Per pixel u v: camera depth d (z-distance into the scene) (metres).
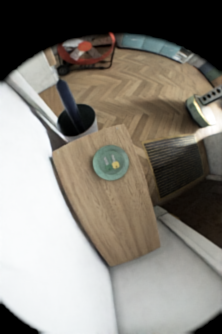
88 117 0.404
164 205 0.905
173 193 0.930
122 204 0.357
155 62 0.476
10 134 0.098
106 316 0.125
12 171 0.114
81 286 0.166
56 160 0.295
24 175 0.153
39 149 0.235
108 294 0.245
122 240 0.389
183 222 0.559
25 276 0.059
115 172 0.327
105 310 0.150
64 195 0.346
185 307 0.093
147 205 0.371
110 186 0.339
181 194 0.947
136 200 0.361
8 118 0.076
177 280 0.231
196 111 0.594
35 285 0.064
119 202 0.354
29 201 0.153
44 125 0.279
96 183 0.331
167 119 0.768
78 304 0.105
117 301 0.228
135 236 0.393
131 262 0.444
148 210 0.376
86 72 0.503
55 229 0.212
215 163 0.815
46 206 0.212
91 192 0.334
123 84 0.623
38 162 0.222
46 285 0.084
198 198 0.708
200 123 0.698
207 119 0.557
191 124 0.806
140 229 0.389
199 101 0.498
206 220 0.452
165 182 0.893
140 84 0.635
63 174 0.309
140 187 0.354
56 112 0.613
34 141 0.206
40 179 0.218
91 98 0.636
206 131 0.851
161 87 0.657
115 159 0.319
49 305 0.051
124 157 0.314
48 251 0.148
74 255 0.233
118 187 0.343
